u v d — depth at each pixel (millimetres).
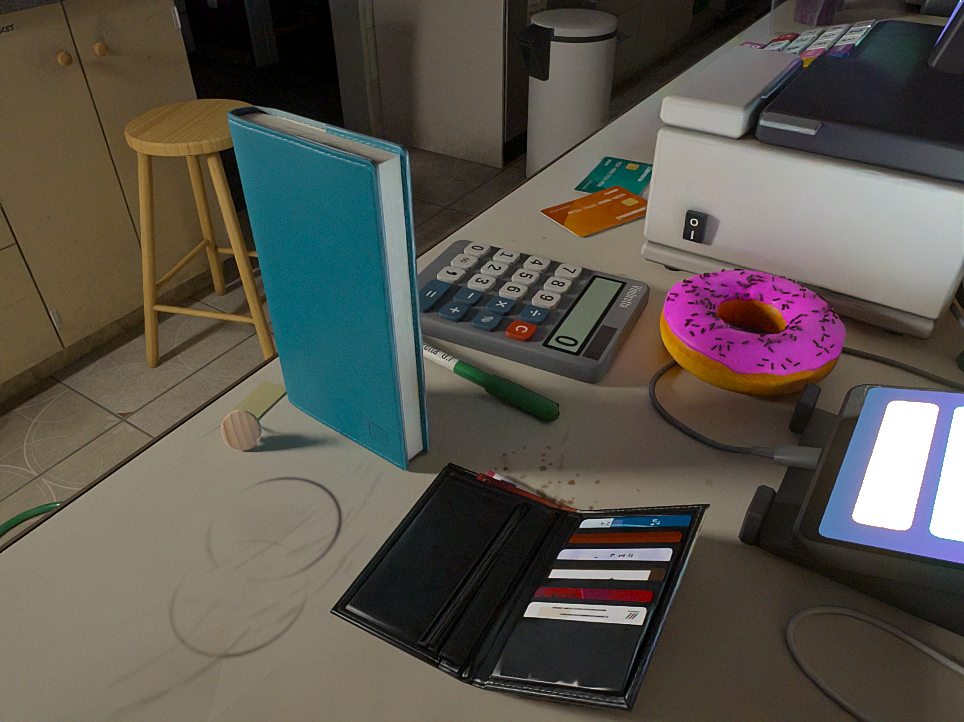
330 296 333
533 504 347
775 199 449
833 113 418
